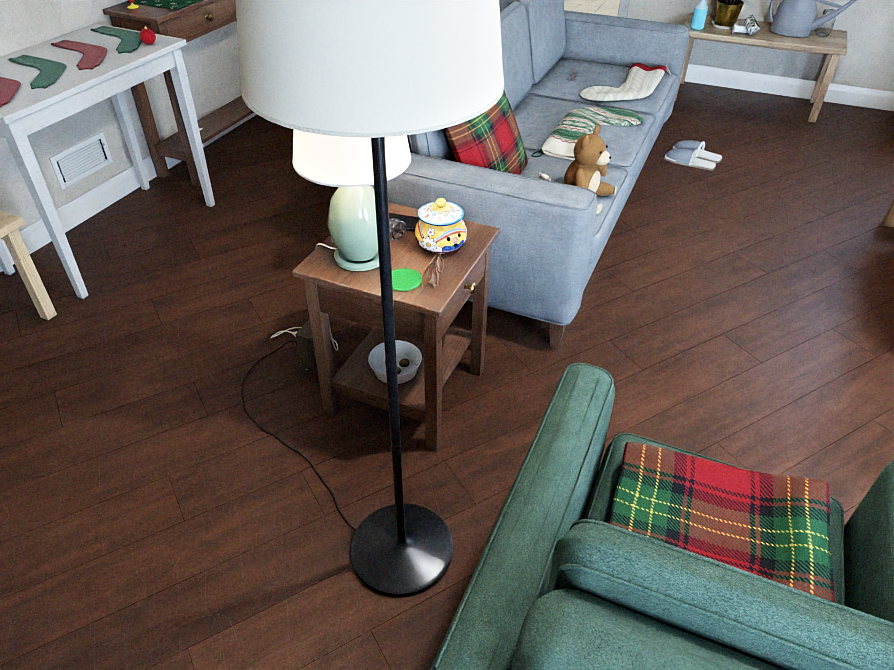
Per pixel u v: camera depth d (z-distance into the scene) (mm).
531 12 3142
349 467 2118
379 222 1220
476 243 2023
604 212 2482
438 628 1733
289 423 2254
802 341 2587
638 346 2559
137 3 3082
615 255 3020
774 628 851
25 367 2449
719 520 1405
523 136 2935
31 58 2640
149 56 2704
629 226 3205
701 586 881
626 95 3223
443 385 2187
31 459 2135
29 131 2356
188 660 1670
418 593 1802
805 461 2151
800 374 2450
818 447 2194
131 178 3394
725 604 869
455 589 1813
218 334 2593
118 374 2425
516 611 1126
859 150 3825
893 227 3209
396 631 1726
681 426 2257
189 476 2088
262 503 2015
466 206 2277
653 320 2676
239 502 2017
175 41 2826
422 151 2421
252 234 3128
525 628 909
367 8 833
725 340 2588
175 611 1763
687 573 889
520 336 2598
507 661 1070
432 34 871
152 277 2868
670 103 3685
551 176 2640
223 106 3783
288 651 1687
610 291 2818
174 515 1982
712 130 4019
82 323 2637
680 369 2465
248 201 3355
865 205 3364
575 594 924
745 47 4366
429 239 1922
